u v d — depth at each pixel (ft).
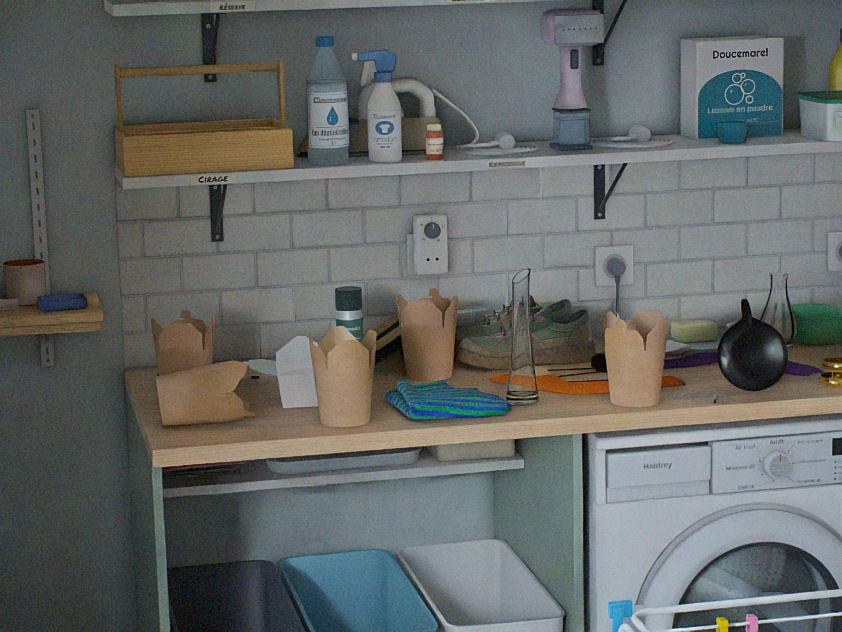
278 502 14.201
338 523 14.321
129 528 14.015
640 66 14.159
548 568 13.183
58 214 13.517
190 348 12.639
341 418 12.141
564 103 13.509
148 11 12.588
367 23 13.708
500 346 13.524
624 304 14.454
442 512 14.467
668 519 12.586
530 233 14.214
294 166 13.087
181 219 13.693
